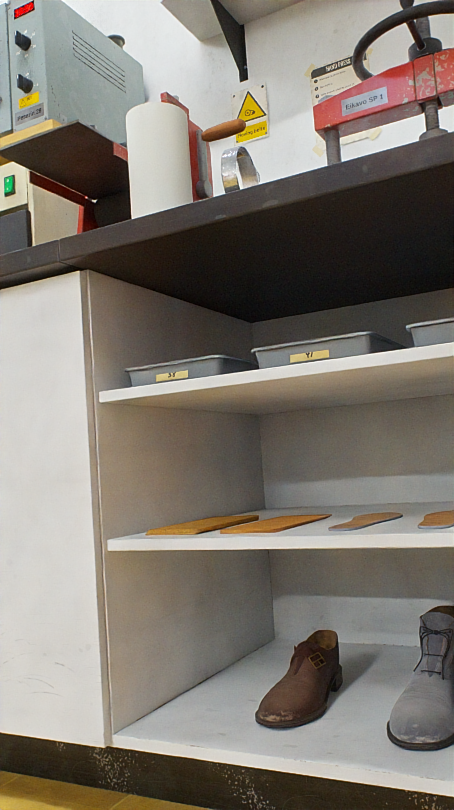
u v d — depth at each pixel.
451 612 1.217
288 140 1.739
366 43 1.222
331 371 0.978
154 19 1.943
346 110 1.303
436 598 1.480
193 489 1.395
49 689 1.146
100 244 1.086
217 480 1.483
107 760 1.184
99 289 1.194
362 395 1.372
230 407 1.433
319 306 1.581
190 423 1.410
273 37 1.770
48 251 1.134
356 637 1.556
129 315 1.263
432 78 1.232
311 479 1.621
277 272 1.277
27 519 1.183
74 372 1.150
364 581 1.553
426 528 0.956
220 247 1.109
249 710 1.175
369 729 1.056
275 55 1.766
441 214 1.028
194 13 1.754
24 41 1.571
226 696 1.255
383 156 0.884
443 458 1.486
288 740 1.036
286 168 1.738
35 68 1.574
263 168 1.767
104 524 1.142
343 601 1.573
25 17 1.595
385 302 1.559
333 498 1.595
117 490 1.181
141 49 1.960
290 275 1.303
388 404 1.546
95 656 1.106
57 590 1.147
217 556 1.451
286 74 1.749
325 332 1.621
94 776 1.195
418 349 0.923
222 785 1.083
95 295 1.183
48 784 1.222
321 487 1.609
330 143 1.333
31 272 1.170
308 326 1.641
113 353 1.210
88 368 1.150
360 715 1.116
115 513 1.170
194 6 1.727
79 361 1.146
